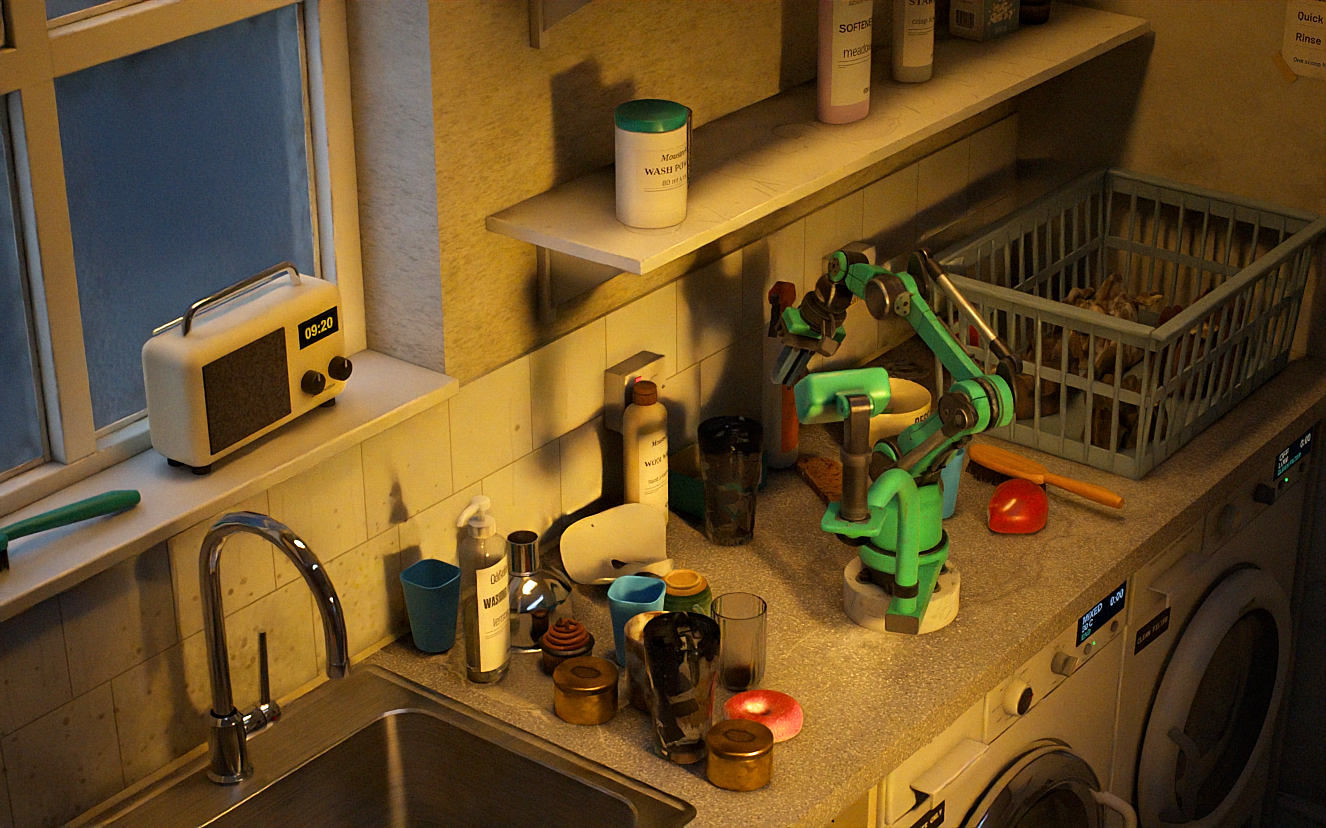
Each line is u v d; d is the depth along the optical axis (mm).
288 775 2677
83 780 2581
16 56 2424
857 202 3536
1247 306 3420
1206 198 3650
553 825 2710
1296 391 3570
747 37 3215
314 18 2759
